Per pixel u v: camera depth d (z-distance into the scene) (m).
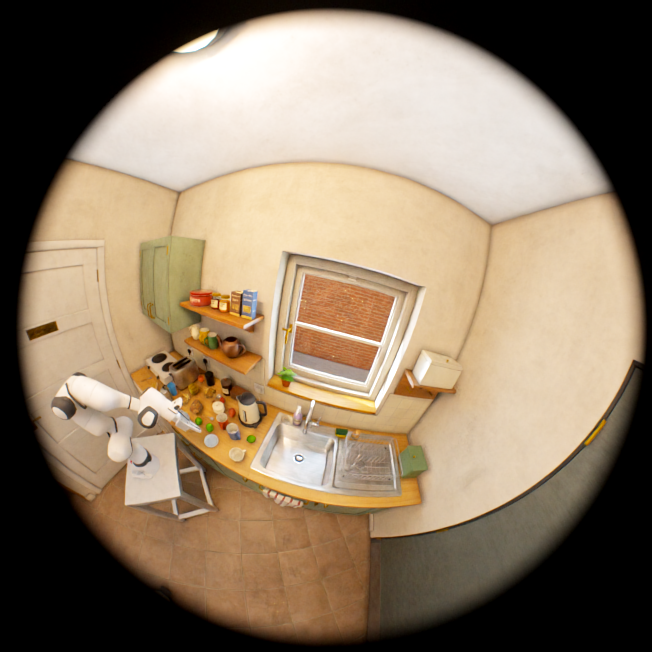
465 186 0.355
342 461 0.751
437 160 0.303
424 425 0.865
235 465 0.530
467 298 0.663
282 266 0.805
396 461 0.756
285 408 1.061
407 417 0.951
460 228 0.550
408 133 0.232
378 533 0.513
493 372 0.456
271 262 0.762
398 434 1.006
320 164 0.548
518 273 0.347
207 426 0.636
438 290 0.686
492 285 0.534
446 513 0.271
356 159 0.477
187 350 1.044
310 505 0.661
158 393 0.346
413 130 0.209
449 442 0.561
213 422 0.721
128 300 0.529
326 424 1.033
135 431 0.505
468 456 0.389
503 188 0.215
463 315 0.697
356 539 0.526
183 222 0.718
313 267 0.882
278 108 0.176
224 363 0.760
